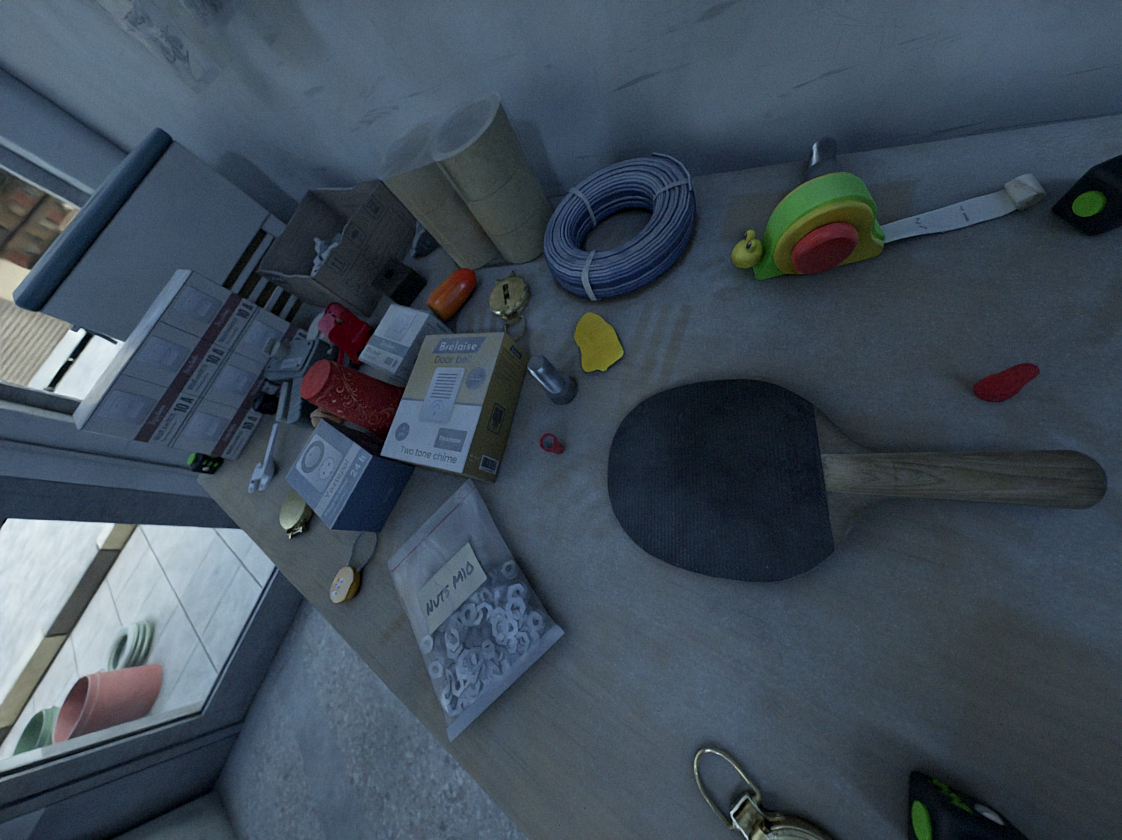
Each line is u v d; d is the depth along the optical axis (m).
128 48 0.531
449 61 0.378
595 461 0.307
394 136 0.503
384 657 0.328
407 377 0.418
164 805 1.213
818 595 0.211
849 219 0.237
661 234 0.312
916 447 0.216
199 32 0.458
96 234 0.533
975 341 0.222
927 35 0.244
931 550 0.197
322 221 0.687
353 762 1.124
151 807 1.182
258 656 1.387
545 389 0.335
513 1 0.310
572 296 0.391
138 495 1.001
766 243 0.280
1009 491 0.175
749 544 0.226
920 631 0.188
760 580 0.217
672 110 0.344
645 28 0.295
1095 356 0.197
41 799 0.967
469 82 0.391
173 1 0.430
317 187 0.697
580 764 0.232
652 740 0.221
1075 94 0.245
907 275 0.253
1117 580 0.167
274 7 0.392
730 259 0.321
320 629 1.390
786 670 0.206
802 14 0.256
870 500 0.205
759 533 0.225
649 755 0.219
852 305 0.262
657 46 0.303
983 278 0.233
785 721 0.198
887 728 0.181
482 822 0.907
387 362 0.417
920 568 0.197
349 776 1.112
